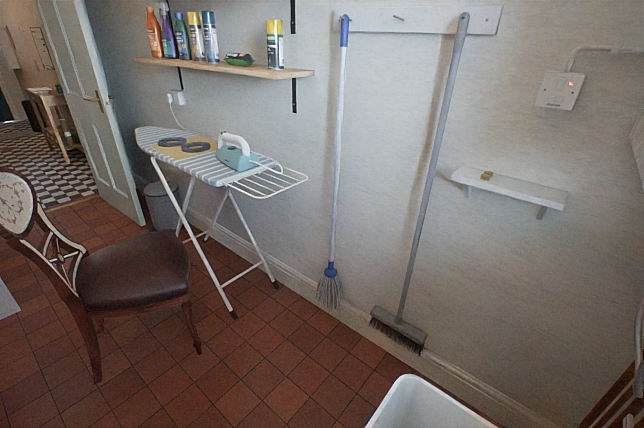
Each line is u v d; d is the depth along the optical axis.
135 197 2.458
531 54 0.809
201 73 1.780
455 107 0.979
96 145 2.504
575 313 0.975
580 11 0.719
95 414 1.300
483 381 1.308
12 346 1.566
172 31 1.633
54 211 2.770
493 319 1.170
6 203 1.097
